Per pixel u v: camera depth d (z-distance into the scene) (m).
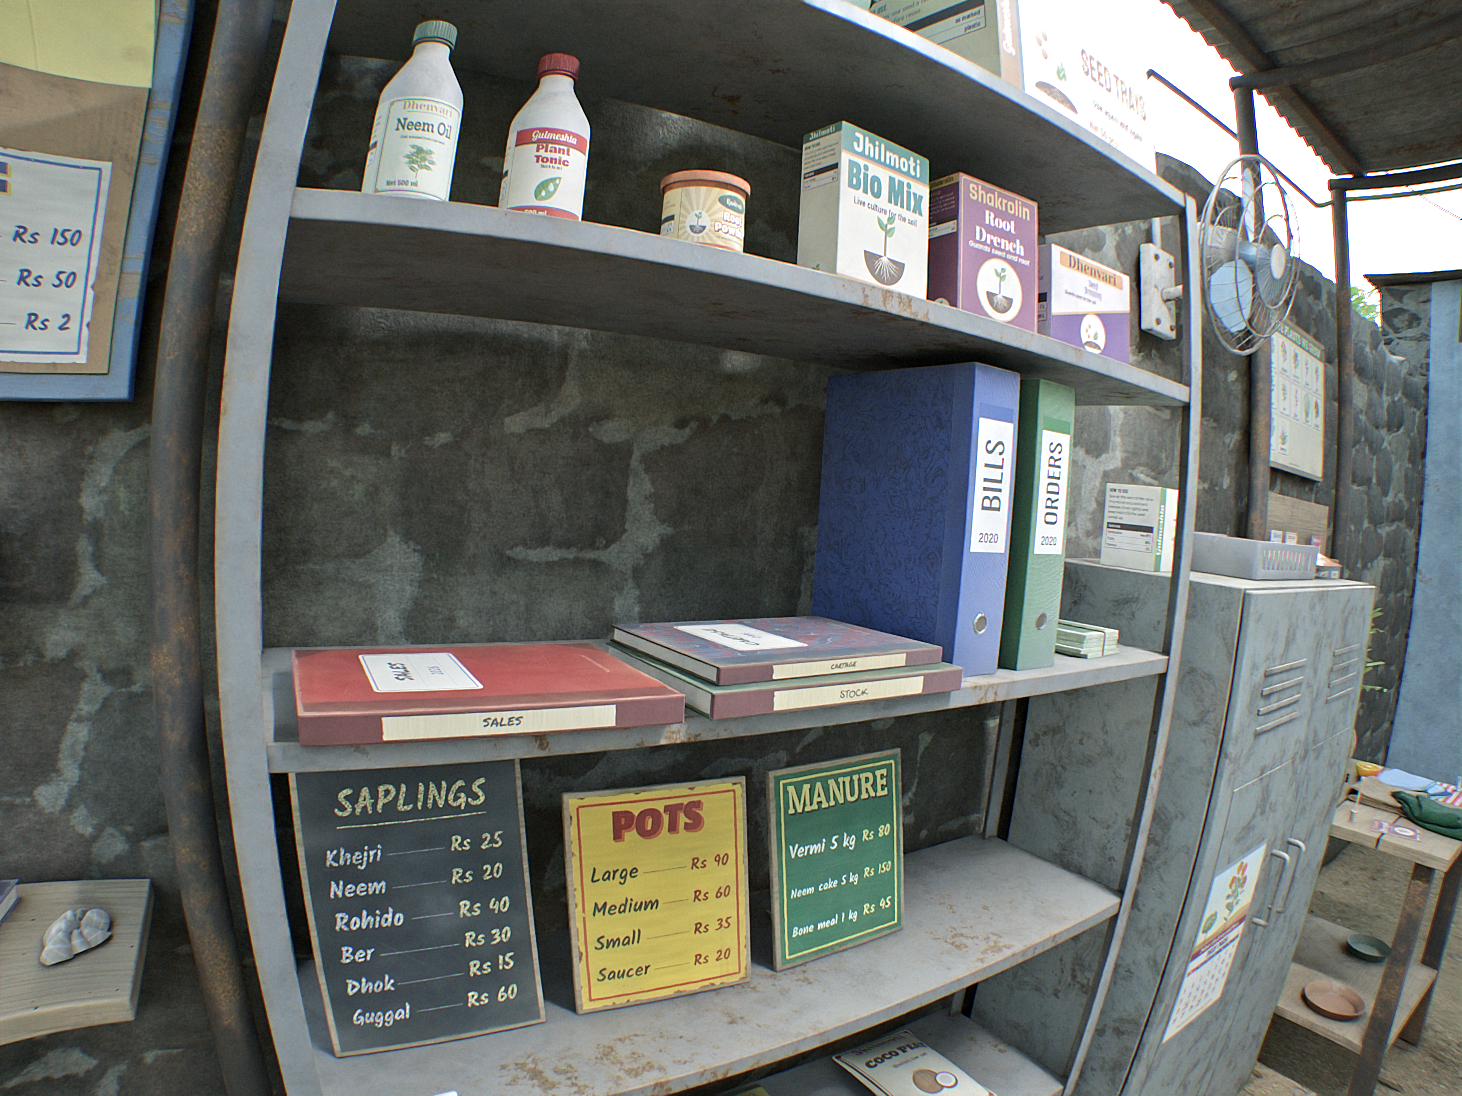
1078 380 0.945
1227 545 1.218
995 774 1.291
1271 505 1.806
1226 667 1.036
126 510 0.695
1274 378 1.808
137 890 0.689
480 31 0.676
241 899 0.789
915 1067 1.113
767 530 1.097
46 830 0.666
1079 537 1.452
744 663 0.677
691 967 0.840
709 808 0.866
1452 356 2.868
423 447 0.866
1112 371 0.886
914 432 0.884
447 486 0.877
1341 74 1.490
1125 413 1.491
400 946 0.689
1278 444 1.846
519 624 0.935
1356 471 2.356
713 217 0.668
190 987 0.757
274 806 0.808
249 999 0.725
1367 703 2.812
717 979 0.852
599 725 0.594
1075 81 0.846
